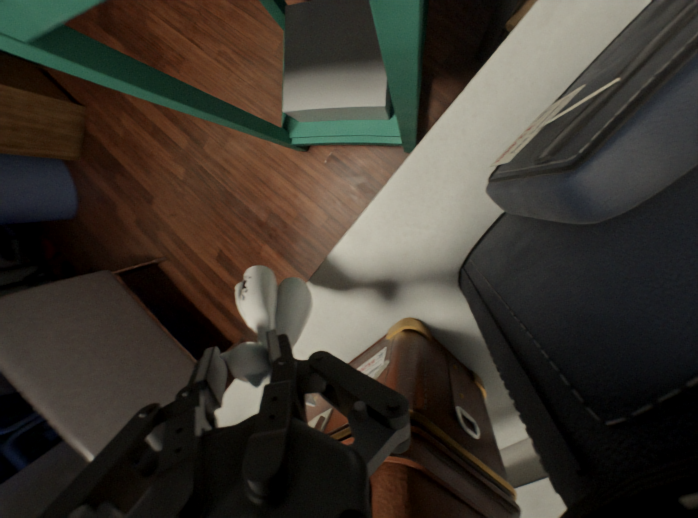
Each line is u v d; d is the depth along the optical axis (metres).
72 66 0.192
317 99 0.492
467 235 0.224
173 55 0.785
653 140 0.059
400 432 0.077
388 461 0.116
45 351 0.568
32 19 0.133
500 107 0.180
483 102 0.182
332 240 0.863
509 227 0.152
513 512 0.131
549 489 0.205
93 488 0.057
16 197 0.993
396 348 0.227
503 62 0.168
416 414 0.144
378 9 0.138
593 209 0.076
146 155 0.980
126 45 0.823
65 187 1.184
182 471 0.055
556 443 0.053
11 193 0.970
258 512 0.051
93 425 0.544
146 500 0.054
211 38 0.727
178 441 0.067
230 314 1.138
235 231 0.968
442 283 0.247
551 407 0.059
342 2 0.410
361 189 0.777
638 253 0.060
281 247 0.929
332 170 0.781
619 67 0.090
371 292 0.272
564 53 0.153
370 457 0.068
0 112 0.765
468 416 0.176
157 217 1.083
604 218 0.076
